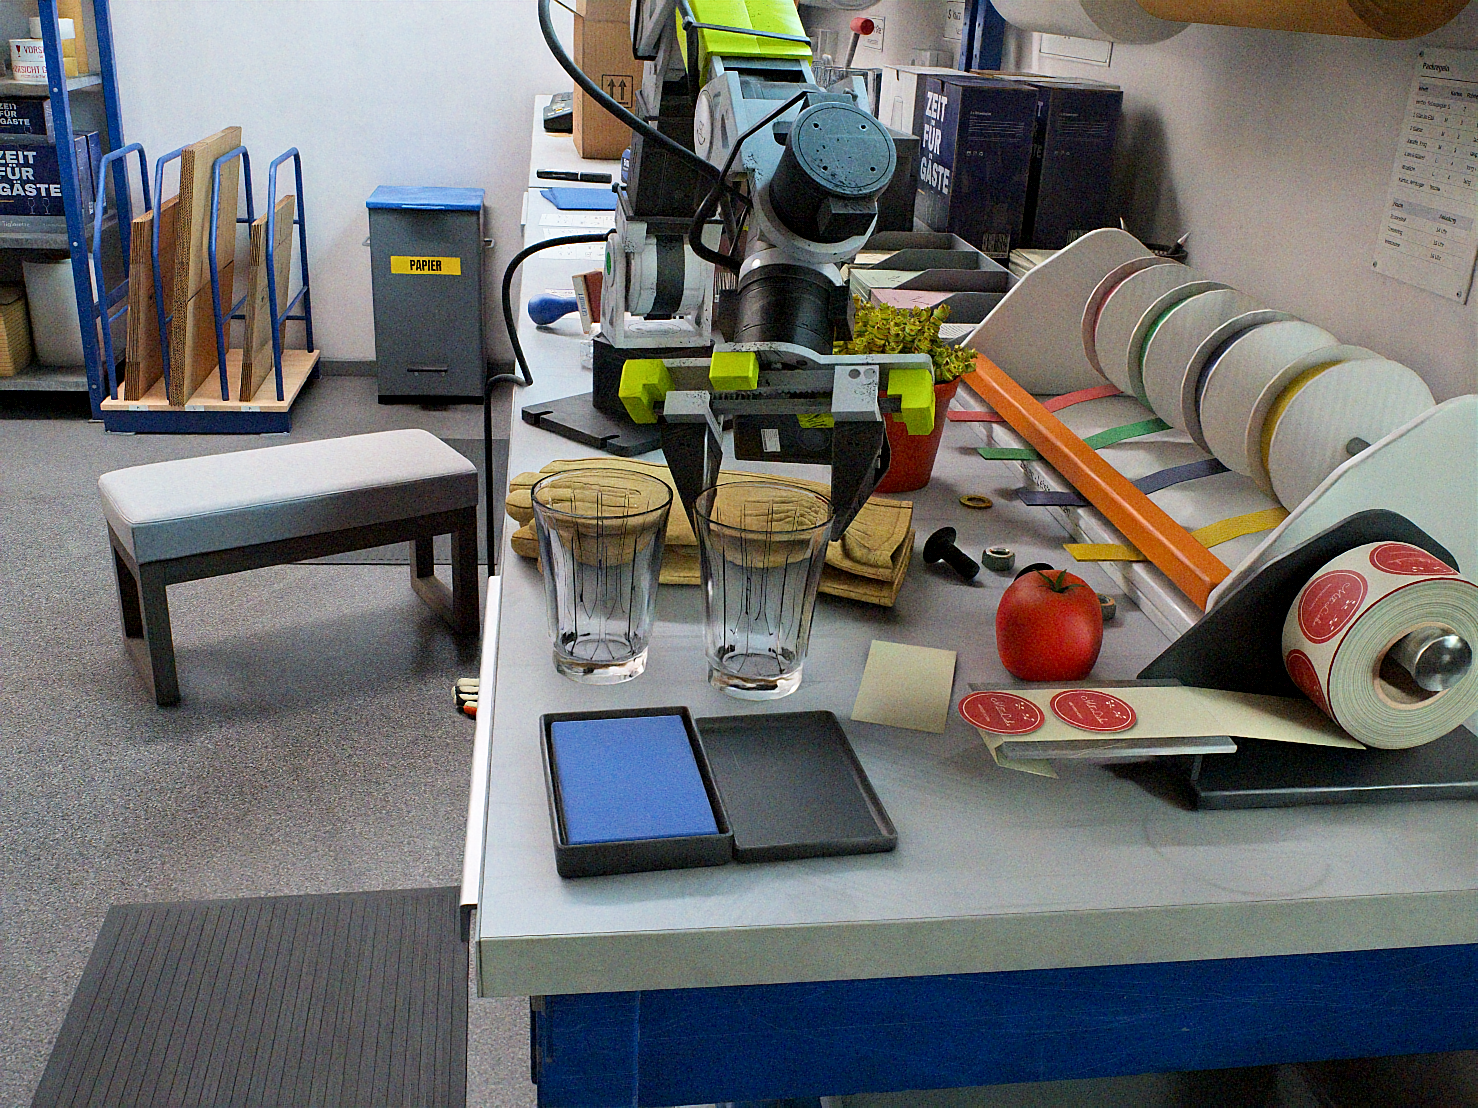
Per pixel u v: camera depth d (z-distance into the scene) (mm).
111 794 2149
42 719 2346
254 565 2417
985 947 546
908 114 1927
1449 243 1200
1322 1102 1063
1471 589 615
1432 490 724
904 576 846
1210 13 1163
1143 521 826
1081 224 1823
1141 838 597
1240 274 1574
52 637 2628
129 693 2446
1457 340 1196
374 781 2226
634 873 555
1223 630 670
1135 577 830
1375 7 946
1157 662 672
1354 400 808
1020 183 1735
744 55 793
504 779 614
